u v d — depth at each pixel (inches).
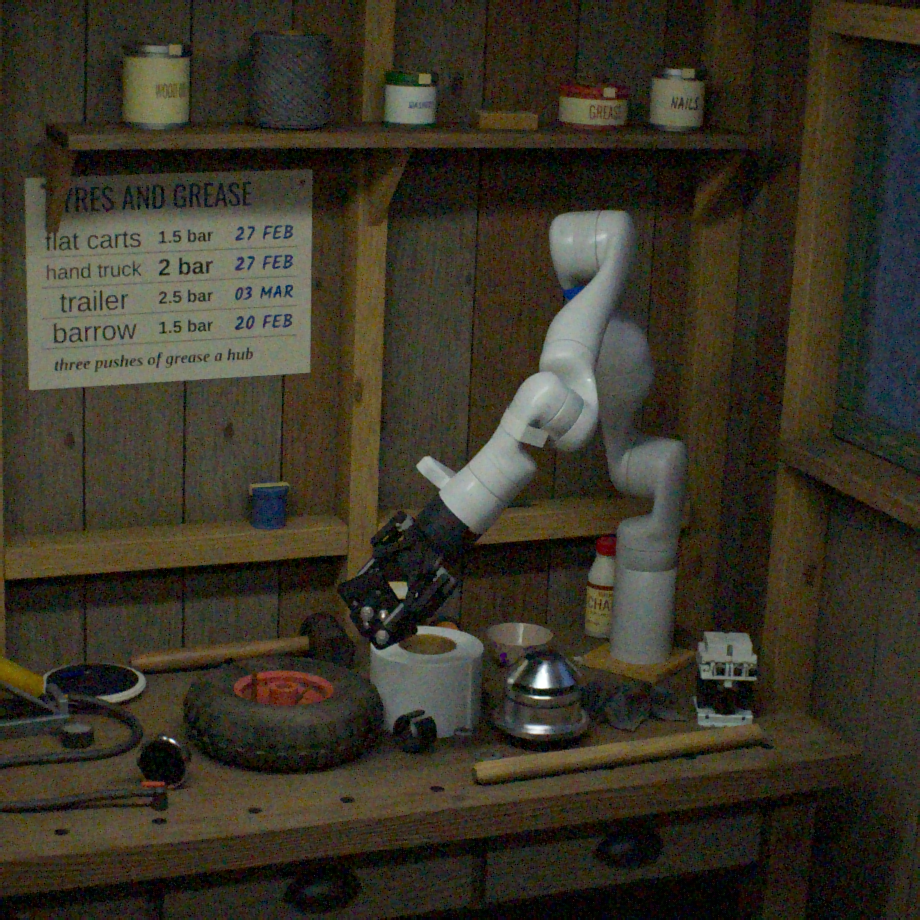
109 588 118.61
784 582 119.07
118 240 113.70
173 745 99.62
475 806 100.41
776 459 124.38
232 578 121.38
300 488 121.62
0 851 92.41
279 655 117.19
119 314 114.76
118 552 115.37
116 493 117.37
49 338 113.57
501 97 120.33
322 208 117.86
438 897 103.53
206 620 121.41
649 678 117.40
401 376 122.31
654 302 127.53
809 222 114.16
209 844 95.44
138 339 115.54
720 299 127.22
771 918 111.54
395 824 98.96
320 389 120.56
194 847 95.18
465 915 133.42
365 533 120.89
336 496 122.31
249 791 100.47
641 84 123.54
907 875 113.06
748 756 107.54
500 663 119.64
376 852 101.50
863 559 115.91
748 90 124.39
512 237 122.81
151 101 105.86
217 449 119.05
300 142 106.88
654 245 126.63
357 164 115.69
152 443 117.46
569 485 128.43
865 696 116.37
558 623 126.94
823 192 113.63
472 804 100.37
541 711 106.46
